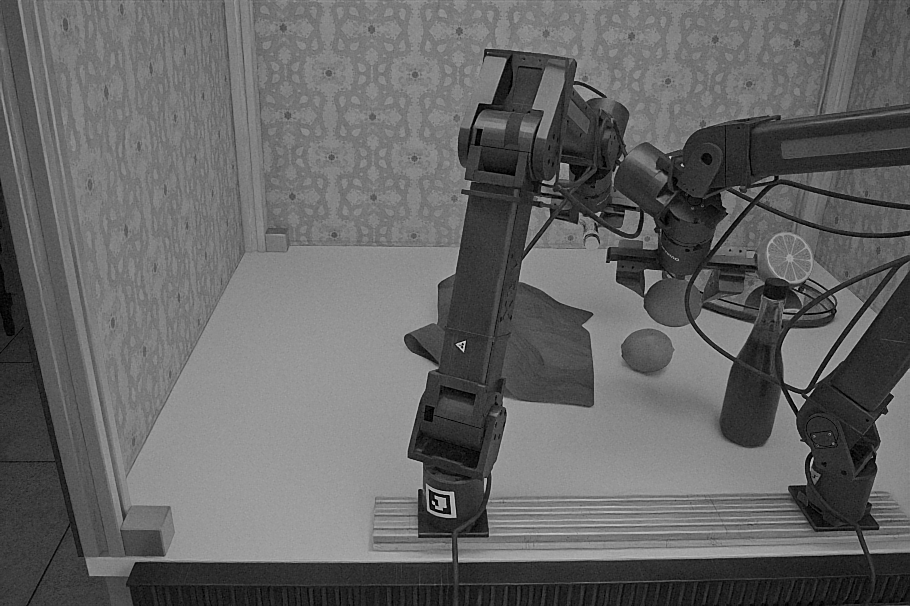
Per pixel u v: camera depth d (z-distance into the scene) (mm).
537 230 1543
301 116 1431
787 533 803
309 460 920
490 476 794
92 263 784
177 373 1075
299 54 1385
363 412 1015
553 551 795
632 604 781
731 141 762
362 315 1267
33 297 645
